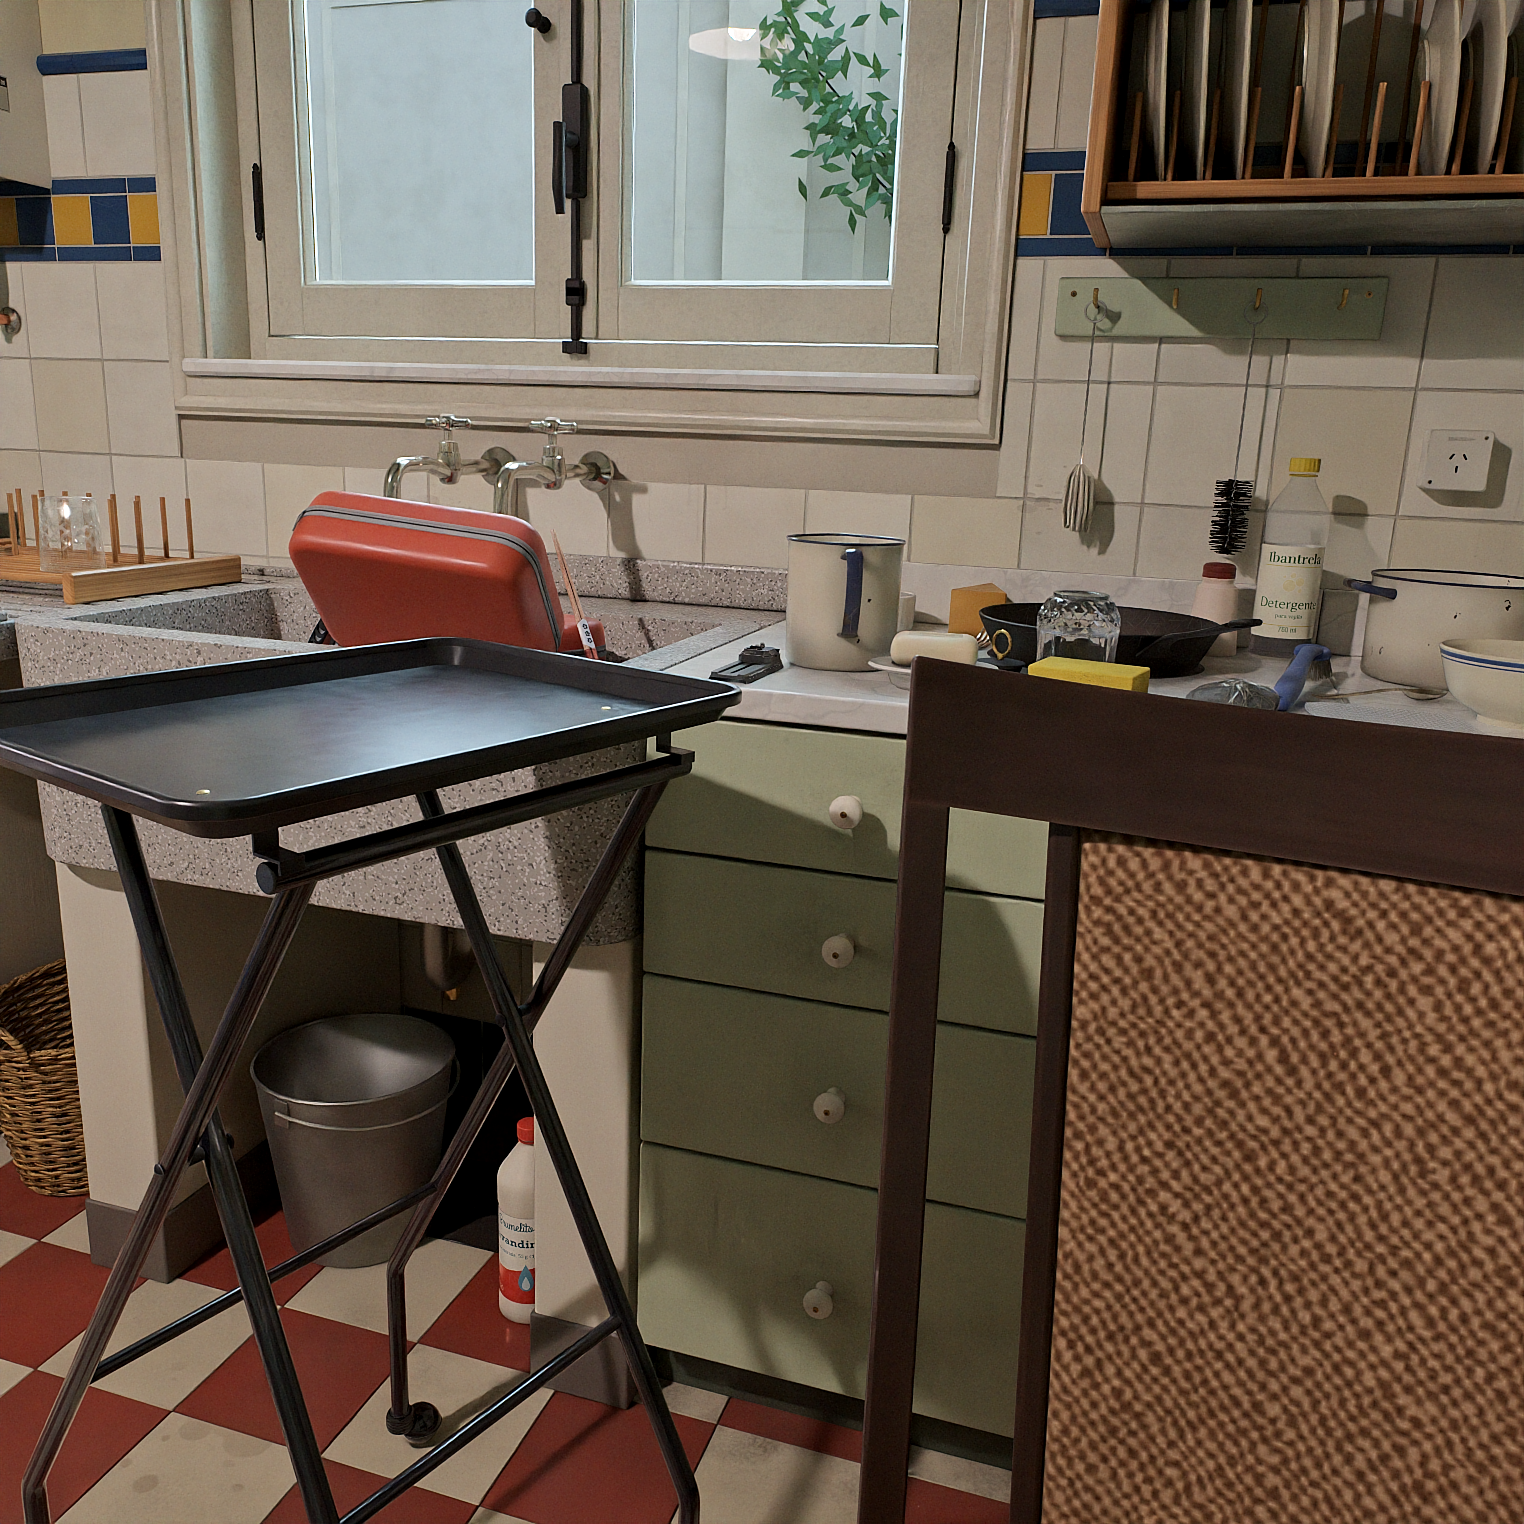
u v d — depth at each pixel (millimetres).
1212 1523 679
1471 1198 629
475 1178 1991
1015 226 1636
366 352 2060
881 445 1767
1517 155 1325
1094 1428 701
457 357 2014
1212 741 673
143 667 1441
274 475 2063
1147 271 1609
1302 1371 661
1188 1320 684
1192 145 1403
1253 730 667
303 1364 1585
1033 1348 710
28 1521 1099
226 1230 897
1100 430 1669
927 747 703
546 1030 1444
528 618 1292
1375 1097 648
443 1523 1363
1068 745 692
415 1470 945
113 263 2066
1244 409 1576
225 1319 1659
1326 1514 656
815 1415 1524
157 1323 1647
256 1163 1871
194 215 2002
